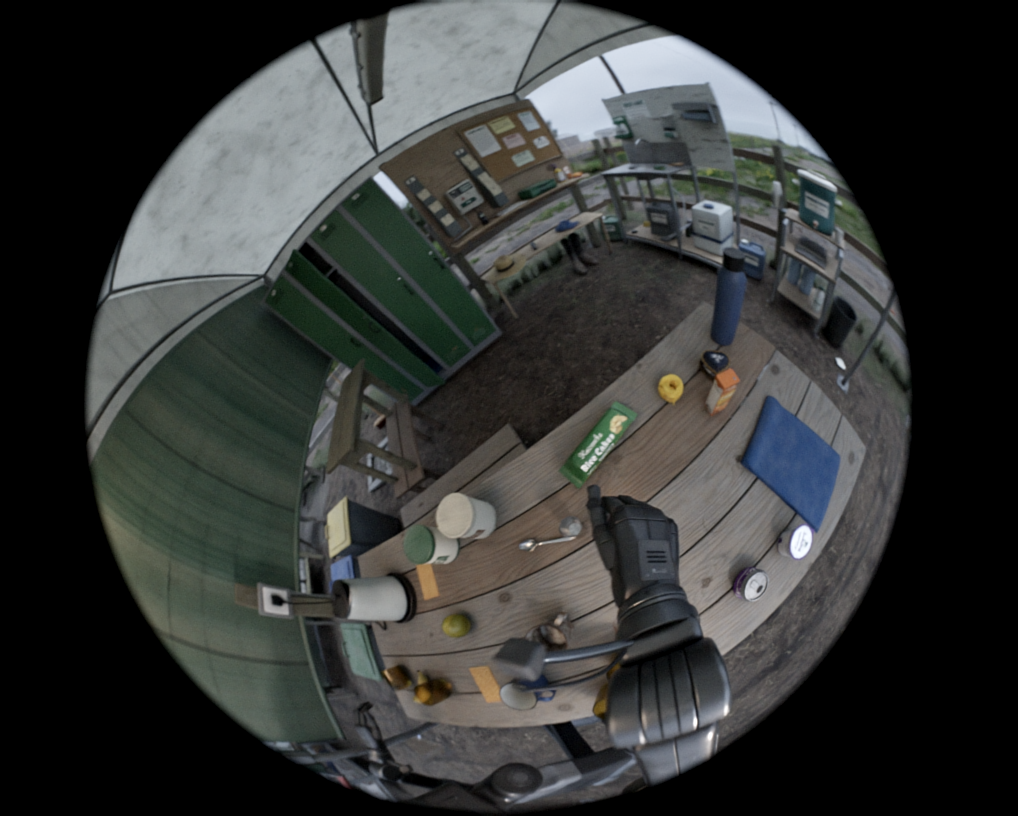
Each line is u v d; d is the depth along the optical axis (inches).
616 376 53.83
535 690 2.40
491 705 9.64
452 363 83.51
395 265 54.09
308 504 111.84
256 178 13.86
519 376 70.89
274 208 27.18
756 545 8.17
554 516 19.10
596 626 11.97
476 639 15.24
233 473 20.92
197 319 19.68
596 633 11.58
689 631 2.54
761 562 7.11
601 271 76.81
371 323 57.17
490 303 89.02
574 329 68.93
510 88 28.10
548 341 72.05
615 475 18.15
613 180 71.48
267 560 18.37
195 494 12.06
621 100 23.27
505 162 50.79
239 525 17.37
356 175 41.47
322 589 68.31
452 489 40.96
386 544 26.92
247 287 38.86
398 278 56.92
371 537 51.55
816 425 7.42
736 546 9.34
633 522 6.82
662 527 6.43
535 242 75.26
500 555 19.46
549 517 19.27
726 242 40.37
